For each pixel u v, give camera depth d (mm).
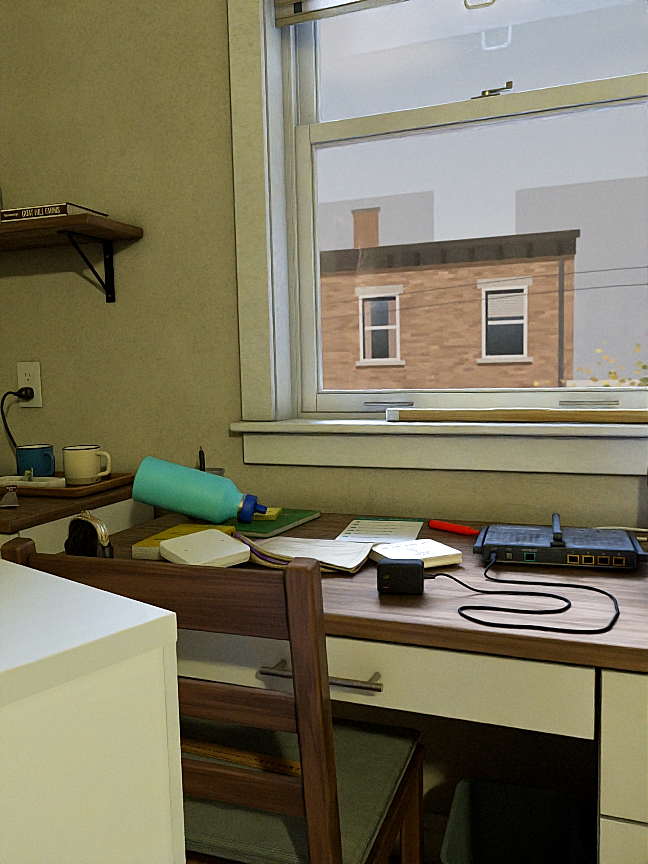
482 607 928
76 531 1159
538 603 945
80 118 1713
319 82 1628
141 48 1635
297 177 1620
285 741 1160
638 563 1116
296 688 765
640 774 809
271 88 1550
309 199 1615
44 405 1836
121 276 1714
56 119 1738
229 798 845
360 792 1017
